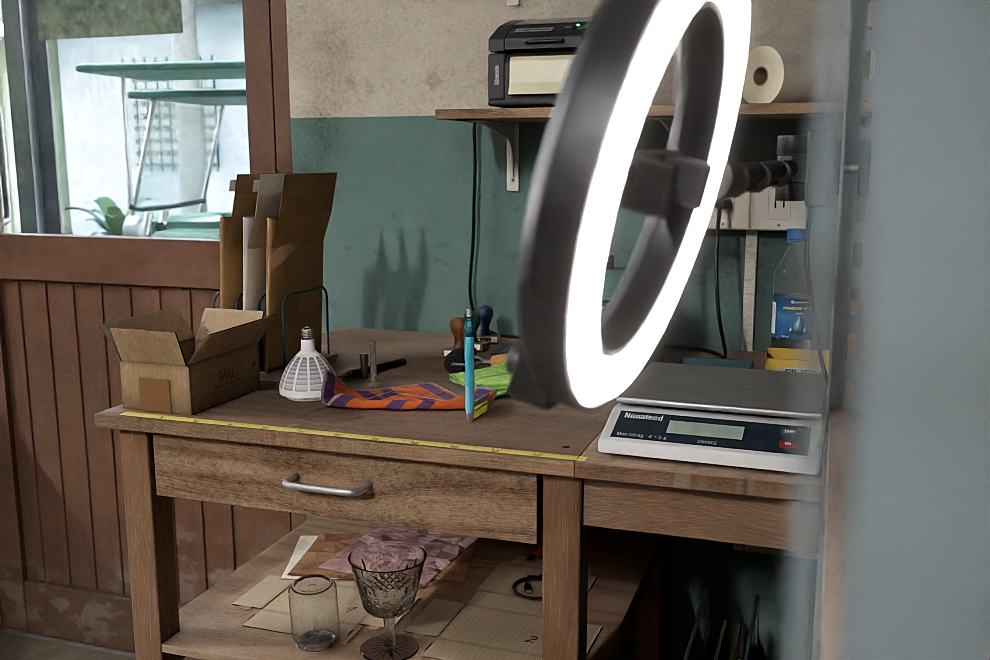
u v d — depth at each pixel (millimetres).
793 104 1374
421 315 1884
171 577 1375
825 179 78
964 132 76
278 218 1438
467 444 1150
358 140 1865
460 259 1838
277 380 1466
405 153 1838
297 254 1491
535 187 343
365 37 1825
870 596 84
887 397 81
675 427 1103
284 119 1908
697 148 485
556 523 1136
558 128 333
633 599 1500
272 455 1247
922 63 76
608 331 459
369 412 1294
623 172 343
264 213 1456
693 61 458
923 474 81
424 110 1812
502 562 1629
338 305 1938
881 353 81
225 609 1465
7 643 2335
